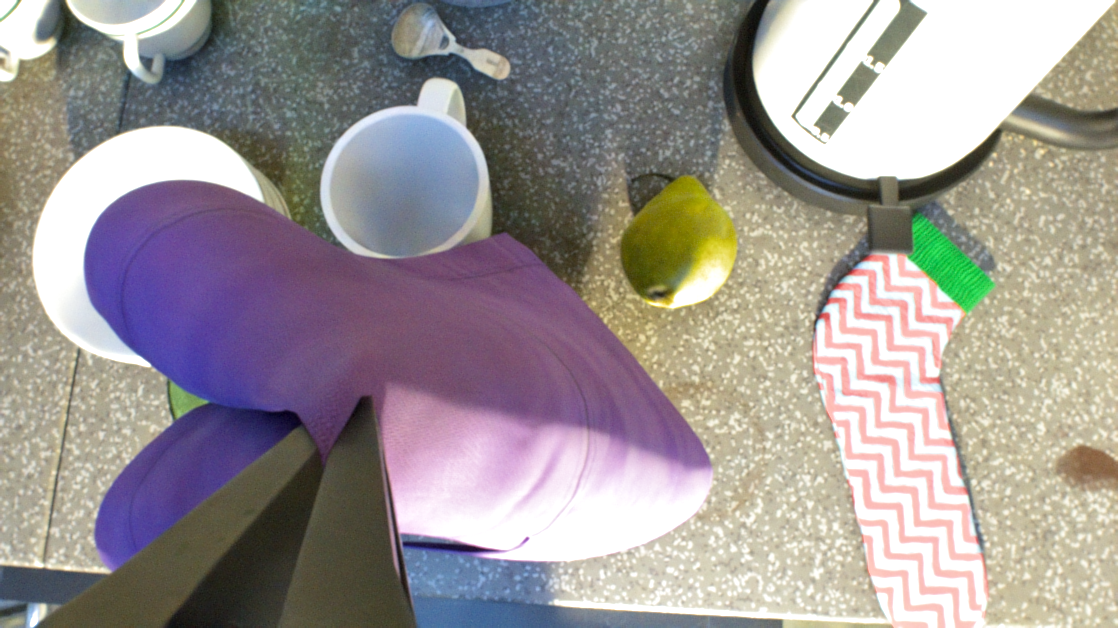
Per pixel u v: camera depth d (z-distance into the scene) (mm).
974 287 421
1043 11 270
